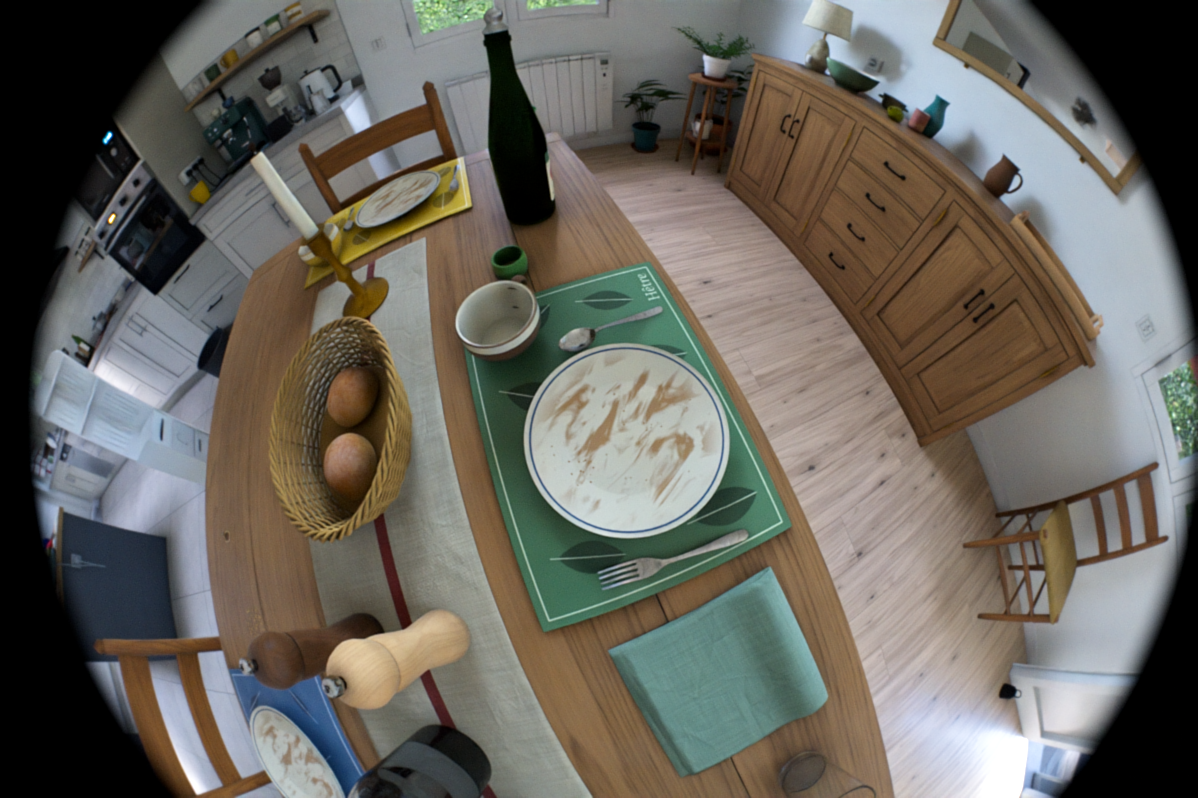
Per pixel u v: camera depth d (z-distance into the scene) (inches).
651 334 15.05
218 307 39.42
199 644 8.41
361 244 18.58
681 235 59.54
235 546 10.54
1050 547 18.77
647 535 11.15
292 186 33.23
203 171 21.11
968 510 38.59
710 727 8.87
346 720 8.02
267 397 14.13
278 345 15.62
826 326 51.97
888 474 41.85
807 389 47.16
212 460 12.35
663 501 11.91
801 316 52.56
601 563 11.43
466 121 53.04
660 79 59.98
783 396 46.66
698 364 14.48
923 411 41.05
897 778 20.64
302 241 10.87
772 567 11.43
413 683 9.31
